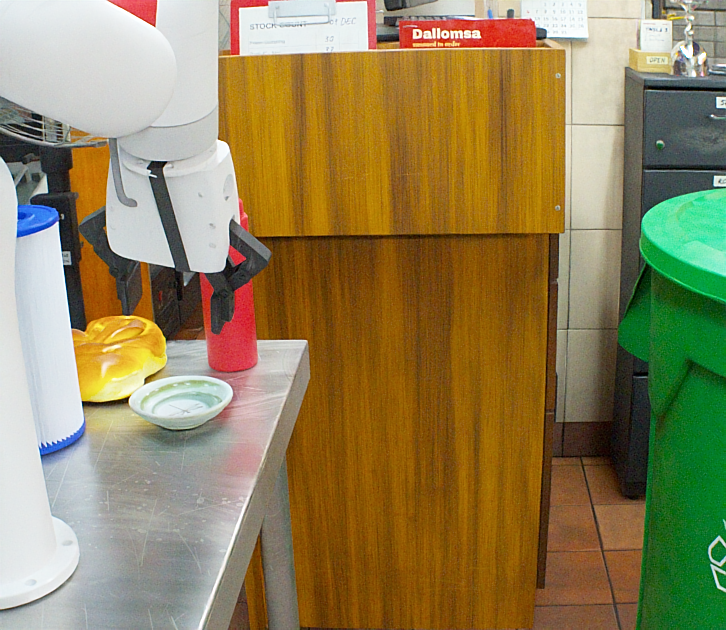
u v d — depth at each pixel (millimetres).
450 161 1506
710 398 1309
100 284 2533
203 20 657
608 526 2264
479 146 1495
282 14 1607
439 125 1490
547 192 1509
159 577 682
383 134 1502
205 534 737
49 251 837
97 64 551
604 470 2522
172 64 602
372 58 1466
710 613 1381
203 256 779
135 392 932
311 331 1752
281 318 1749
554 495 2417
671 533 1451
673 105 2037
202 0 648
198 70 678
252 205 1554
